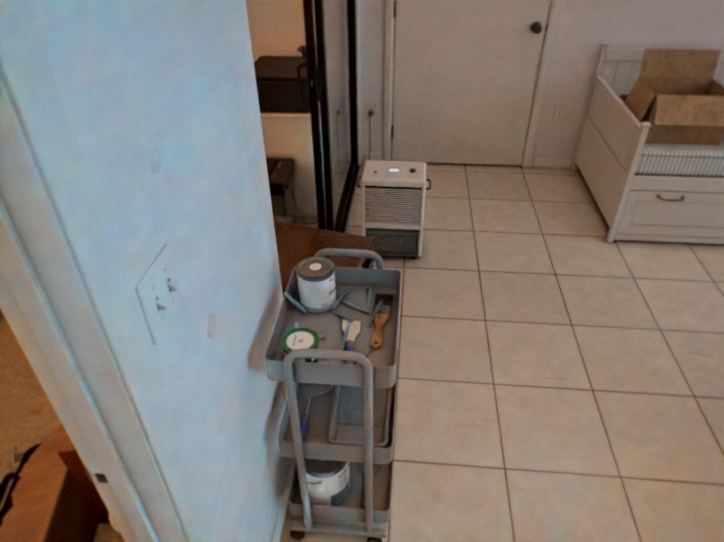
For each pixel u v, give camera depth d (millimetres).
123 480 866
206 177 1011
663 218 3035
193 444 1009
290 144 3140
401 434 2091
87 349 704
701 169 2878
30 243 608
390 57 3576
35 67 525
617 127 3097
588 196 3597
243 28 1183
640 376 2318
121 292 703
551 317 2629
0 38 485
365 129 3899
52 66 569
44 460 1657
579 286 2822
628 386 2274
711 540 1750
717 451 2017
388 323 1508
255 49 3637
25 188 564
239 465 1309
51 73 548
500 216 3400
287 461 1875
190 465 999
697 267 2947
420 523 1805
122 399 760
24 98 518
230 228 1160
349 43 3406
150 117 785
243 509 1361
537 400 2219
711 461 1983
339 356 1240
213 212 1055
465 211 3454
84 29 620
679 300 2724
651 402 2205
